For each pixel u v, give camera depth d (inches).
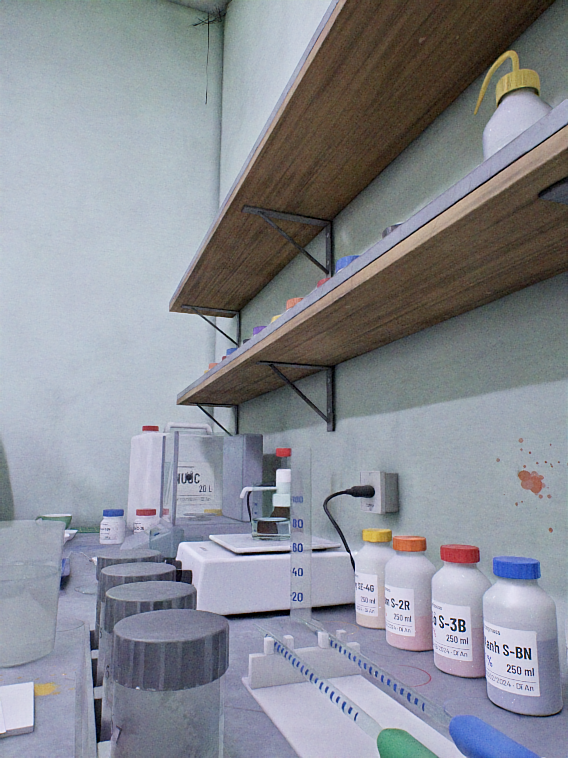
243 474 53.62
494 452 28.01
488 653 20.17
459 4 25.97
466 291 26.93
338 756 15.77
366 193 43.06
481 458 28.88
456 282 25.66
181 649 10.68
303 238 52.28
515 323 27.18
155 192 91.06
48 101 86.99
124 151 90.21
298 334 35.67
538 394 25.53
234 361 47.17
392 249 23.41
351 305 29.34
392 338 36.56
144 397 85.48
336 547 33.83
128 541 53.41
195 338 89.80
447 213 19.91
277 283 62.27
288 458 55.58
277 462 58.60
